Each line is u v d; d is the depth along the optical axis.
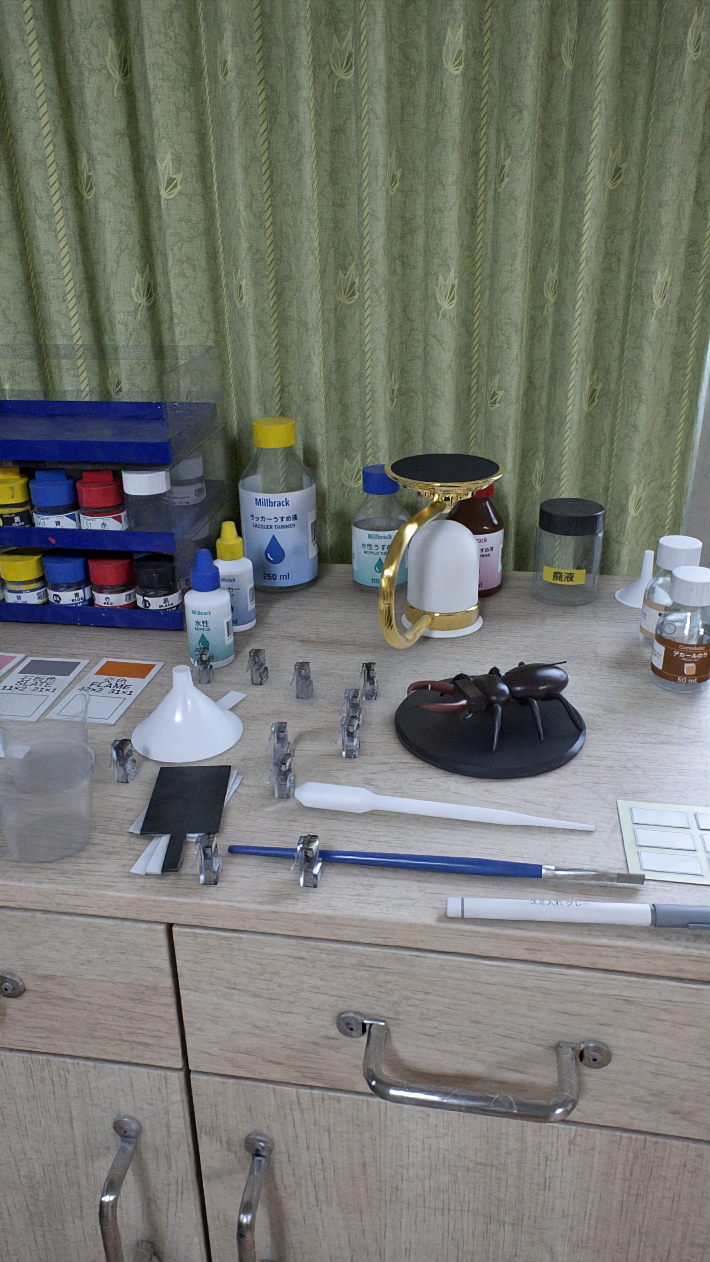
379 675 0.624
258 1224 0.518
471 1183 0.476
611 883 0.431
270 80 0.719
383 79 0.673
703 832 0.464
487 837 0.464
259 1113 0.480
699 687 0.601
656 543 0.808
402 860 0.440
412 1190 0.486
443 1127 0.462
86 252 0.788
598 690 0.600
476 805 0.488
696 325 0.734
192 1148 0.502
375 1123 0.469
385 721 0.569
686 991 0.402
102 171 0.730
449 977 0.420
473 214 0.733
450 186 0.693
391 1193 0.489
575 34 0.679
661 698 0.589
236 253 0.746
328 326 0.771
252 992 0.445
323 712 0.580
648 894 0.424
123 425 0.741
